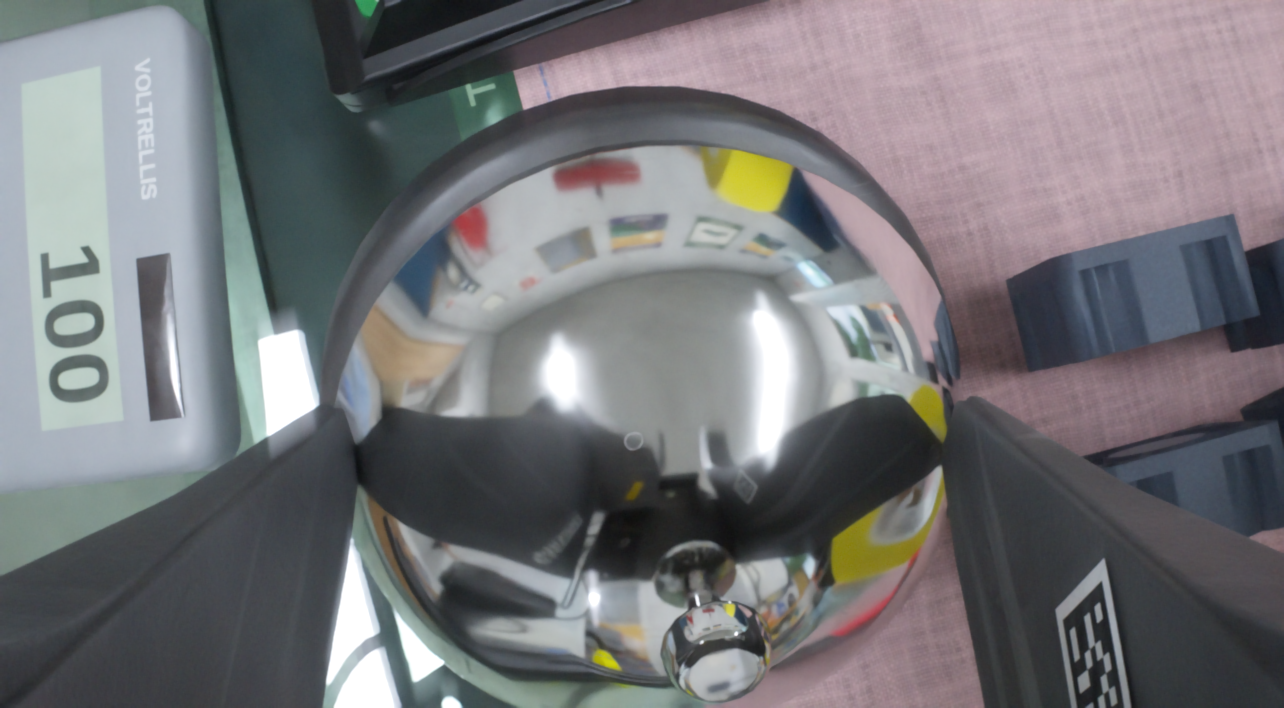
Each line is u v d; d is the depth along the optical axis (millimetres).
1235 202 279
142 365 266
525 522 141
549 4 255
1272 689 72
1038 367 272
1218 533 96
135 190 267
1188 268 239
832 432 142
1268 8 281
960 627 277
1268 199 279
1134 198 280
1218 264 240
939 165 282
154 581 92
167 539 99
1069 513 108
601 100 159
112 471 265
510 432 139
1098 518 103
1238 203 279
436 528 145
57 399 267
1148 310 239
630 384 137
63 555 95
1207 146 280
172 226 266
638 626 143
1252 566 89
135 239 267
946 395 155
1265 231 279
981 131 282
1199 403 277
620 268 139
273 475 120
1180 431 273
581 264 140
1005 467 126
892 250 155
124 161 268
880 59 283
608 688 151
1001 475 128
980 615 137
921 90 282
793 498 140
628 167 147
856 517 146
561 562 141
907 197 281
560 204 145
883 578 154
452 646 155
